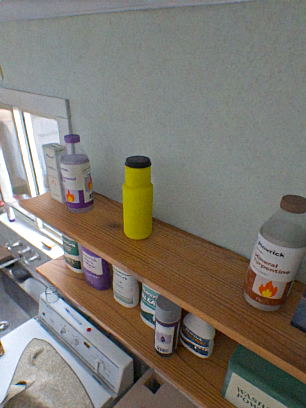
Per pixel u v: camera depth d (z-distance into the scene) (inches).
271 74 20.45
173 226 32.48
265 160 23.17
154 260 27.06
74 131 38.26
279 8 18.64
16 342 53.41
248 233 26.95
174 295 23.22
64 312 53.98
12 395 40.67
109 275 38.74
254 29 20.03
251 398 24.71
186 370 29.70
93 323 60.08
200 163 27.33
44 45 35.27
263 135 22.50
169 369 29.75
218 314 21.61
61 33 32.53
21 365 49.41
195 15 22.23
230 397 26.56
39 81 38.90
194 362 30.49
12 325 70.26
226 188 26.57
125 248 28.60
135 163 25.37
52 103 37.88
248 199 25.55
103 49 29.49
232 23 20.78
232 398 26.43
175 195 31.04
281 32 19.08
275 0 18.61
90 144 37.13
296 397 22.36
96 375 49.49
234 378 25.04
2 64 43.31
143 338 32.90
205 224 29.92
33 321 57.64
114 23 27.36
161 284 24.27
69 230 31.22
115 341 56.36
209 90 23.89
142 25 25.53
